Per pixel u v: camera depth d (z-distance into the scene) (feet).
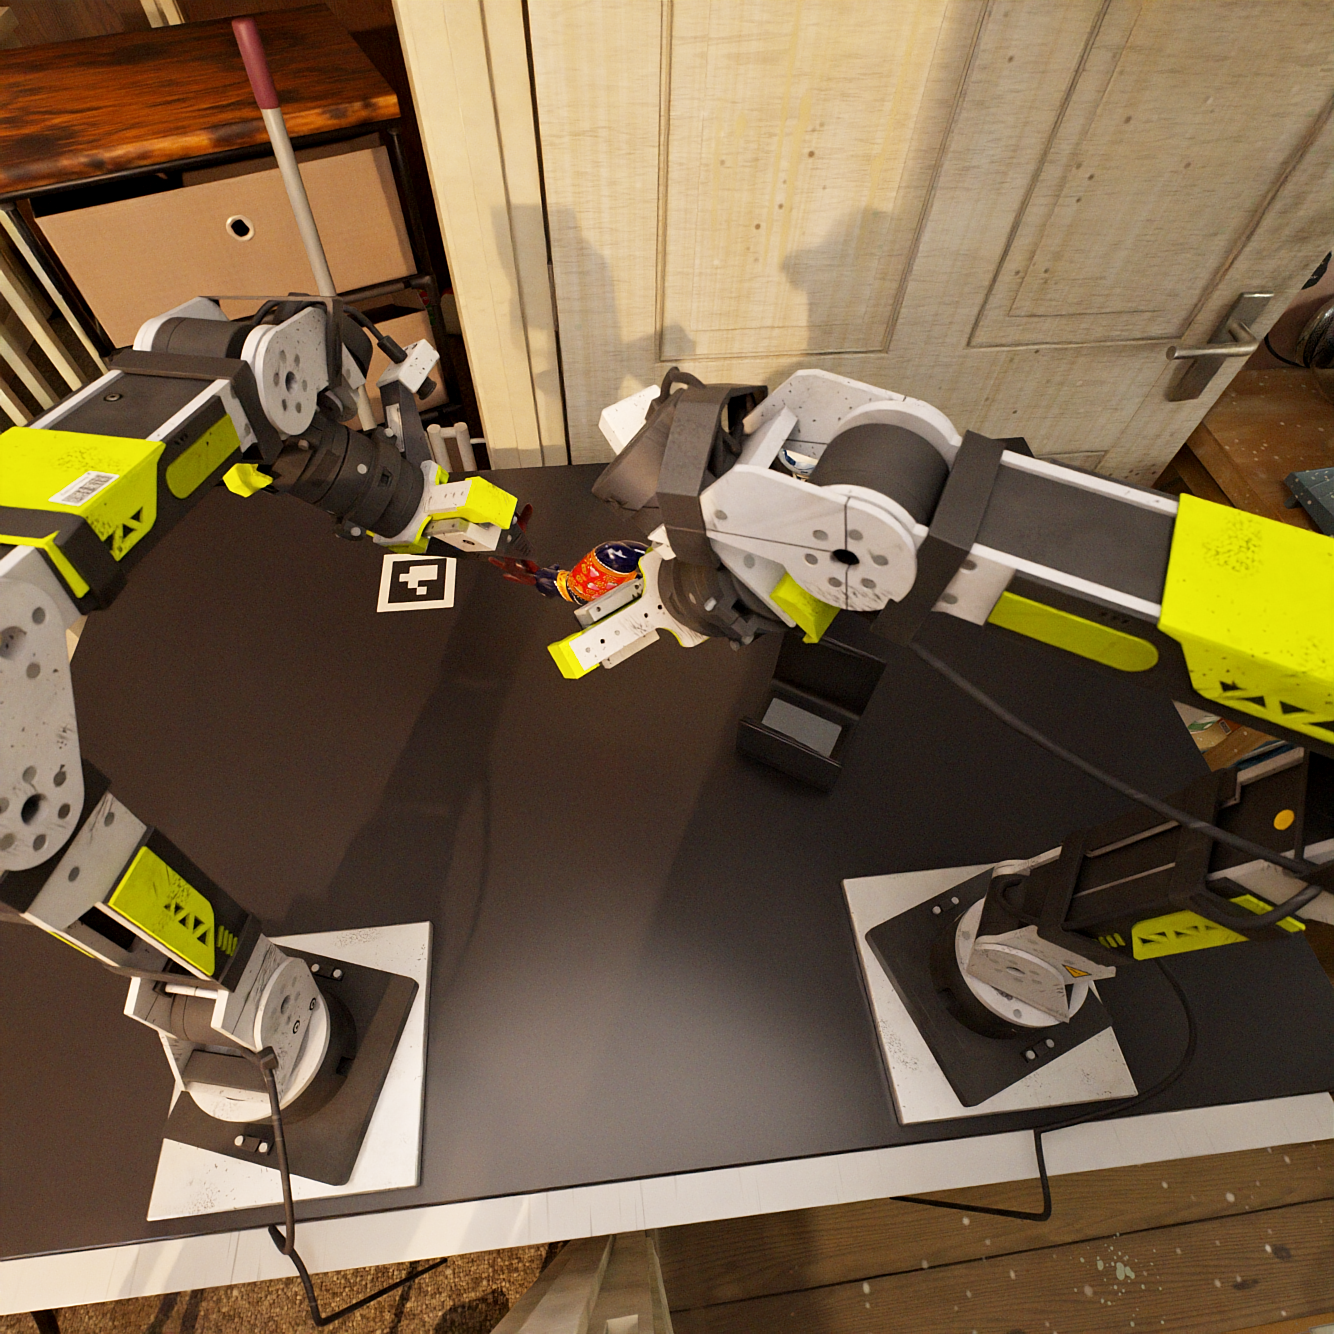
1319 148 2.593
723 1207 1.802
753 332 2.990
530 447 3.457
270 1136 1.784
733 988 2.064
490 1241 1.761
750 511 0.961
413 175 8.020
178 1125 1.793
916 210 2.654
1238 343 3.034
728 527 1.003
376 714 2.522
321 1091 1.750
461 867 2.239
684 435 0.995
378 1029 1.913
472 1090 1.921
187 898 1.219
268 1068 1.497
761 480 0.913
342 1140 1.781
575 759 2.440
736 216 2.602
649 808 2.350
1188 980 2.091
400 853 2.260
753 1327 3.870
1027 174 2.573
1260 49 2.334
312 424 1.469
